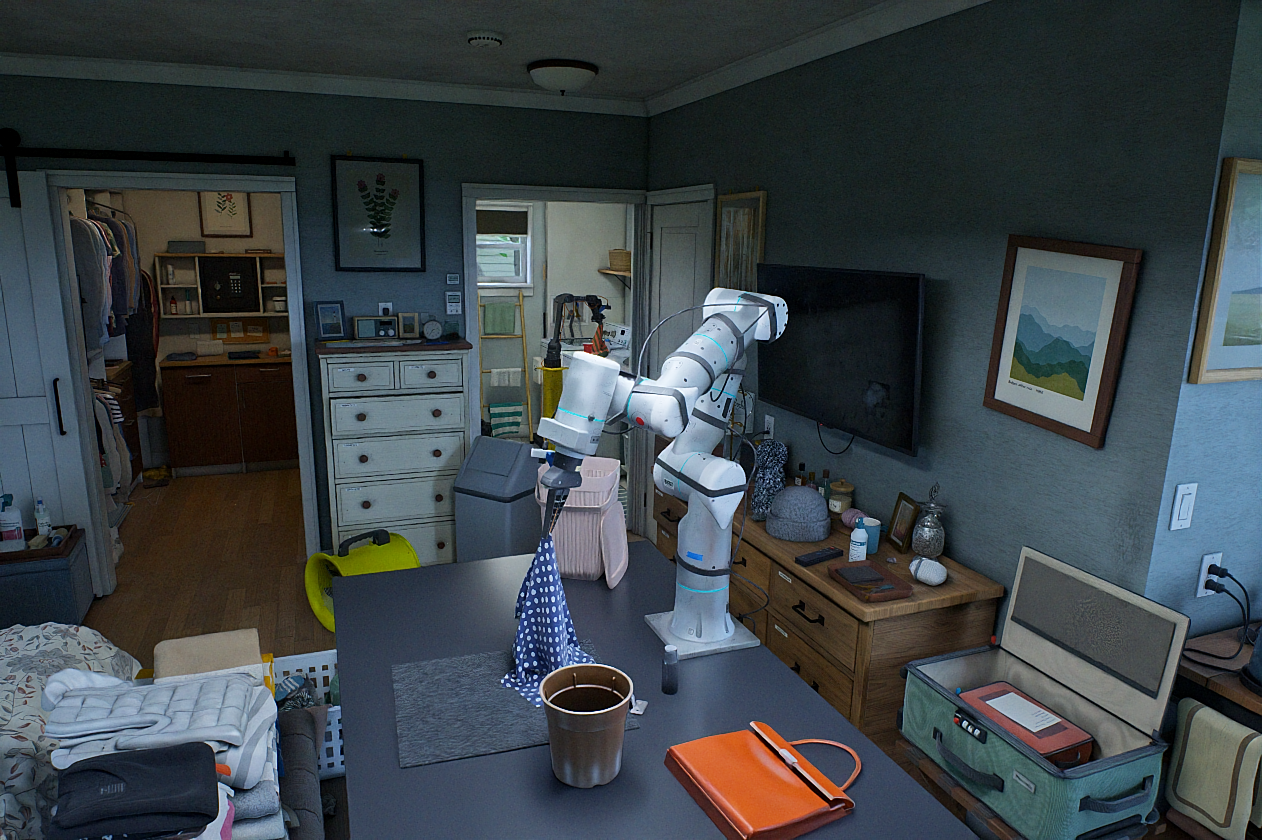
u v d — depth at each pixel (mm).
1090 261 2014
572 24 2978
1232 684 1822
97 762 1467
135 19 2945
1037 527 2262
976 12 2338
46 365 3780
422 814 1306
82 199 4931
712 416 1849
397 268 4293
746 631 1919
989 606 2378
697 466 1811
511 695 1650
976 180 2387
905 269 2704
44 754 1843
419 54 3502
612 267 7158
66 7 2782
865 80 2828
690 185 4181
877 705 2301
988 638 2406
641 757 1465
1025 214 2230
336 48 3402
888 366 2540
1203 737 1808
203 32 3138
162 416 6283
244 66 3776
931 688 2054
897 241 2732
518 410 7343
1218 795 1775
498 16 2884
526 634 1679
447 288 4430
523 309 7330
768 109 3432
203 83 3803
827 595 2346
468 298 4466
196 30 3107
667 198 4427
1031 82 2178
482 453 4014
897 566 2486
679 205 4325
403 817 1298
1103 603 1944
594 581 2223
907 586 2287
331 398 3961
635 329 4922
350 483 4033
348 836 2501
